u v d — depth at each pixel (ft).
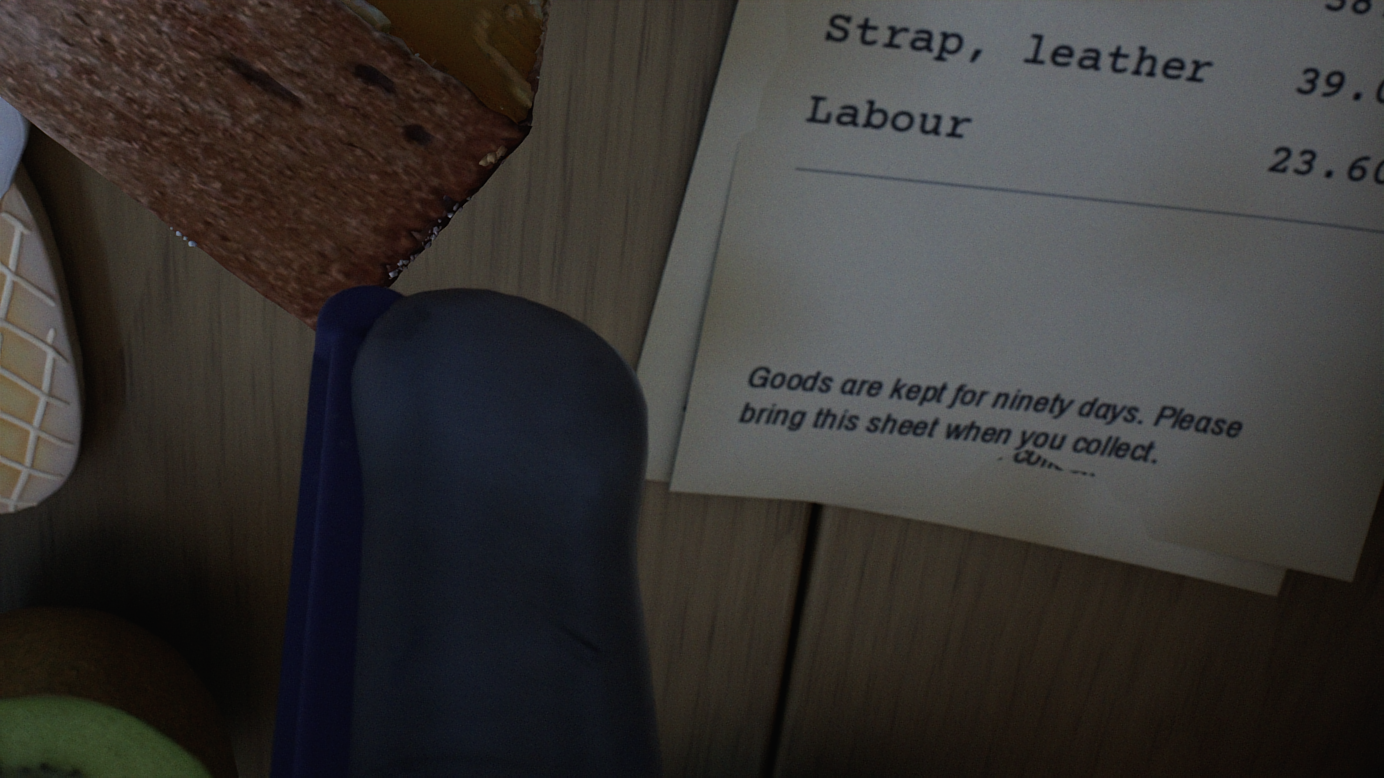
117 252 0.801
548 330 0.228
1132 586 0.900
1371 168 0.782
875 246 0.798
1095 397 0.836
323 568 0.192
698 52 0.759
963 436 0.846
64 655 0.784
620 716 0.182
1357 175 0.784
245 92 0.353
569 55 0.759
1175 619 0.911
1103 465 0.852
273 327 0.820
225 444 0.850
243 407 0.840
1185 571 0.868
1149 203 0.790
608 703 0.183
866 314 0.814
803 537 0.882
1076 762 0.957
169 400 0.838
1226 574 0.866
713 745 0.946
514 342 0.222
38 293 0.777
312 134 0.358
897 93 0.763
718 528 0.878
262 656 0.912
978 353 0.825
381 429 0.207
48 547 0.878
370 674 0.179
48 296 0.780
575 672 0.185
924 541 0.883
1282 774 0.965
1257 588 0.866
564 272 0.808
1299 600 0.906
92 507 0.867
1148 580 0.898
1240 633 0.916
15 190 0.757
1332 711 0.944
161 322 0.818
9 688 0.765
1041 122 0.770
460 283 0.810
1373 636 0.919
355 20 0.347
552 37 0.755
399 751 0.171
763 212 0.788
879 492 0.860
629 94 0.768
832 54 0.754
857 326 0.817
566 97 0.768
